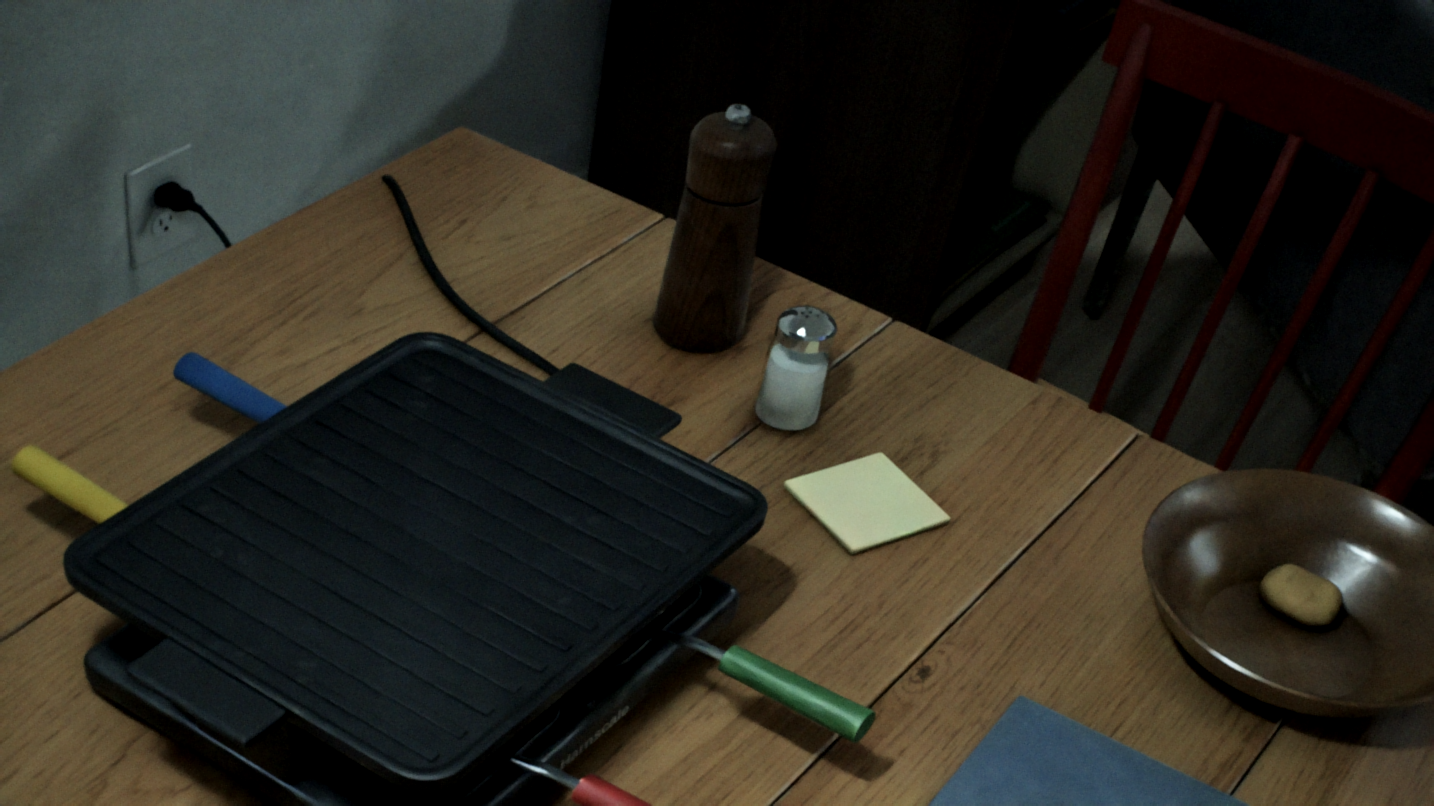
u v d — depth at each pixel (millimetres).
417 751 817
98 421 1086
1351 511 1109
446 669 855
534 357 1174
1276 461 2407
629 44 2287
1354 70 1902
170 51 1713
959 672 1035
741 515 957
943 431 1185
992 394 1219
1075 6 2244
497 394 998
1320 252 1997
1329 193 1967
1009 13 1989
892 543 1103
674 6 2217
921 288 2279
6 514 1021
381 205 1282
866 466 1141
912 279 2278
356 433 960
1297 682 1054
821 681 1016
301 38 1858
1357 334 1950
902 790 968
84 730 921
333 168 2026
